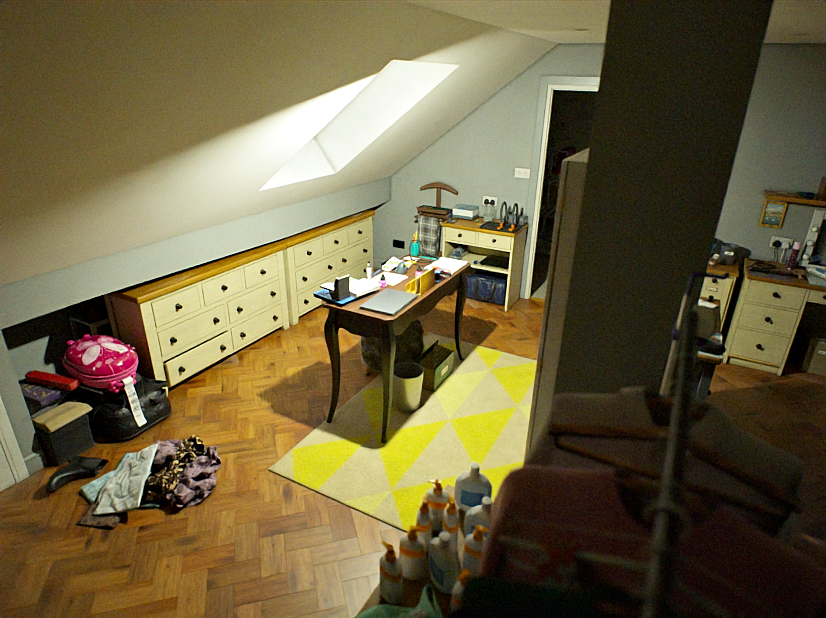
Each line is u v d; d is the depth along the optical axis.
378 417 3.394
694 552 0.782
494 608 0.697
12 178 1.783
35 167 1.802
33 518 2.563
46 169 1.852
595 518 0.843
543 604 0.658
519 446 3.150
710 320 1.346
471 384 3.784
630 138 1.544
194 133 2.237
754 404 3.617
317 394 3.638
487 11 2.461
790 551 0.731
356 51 2.388
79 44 1.399
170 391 3.633
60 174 1.934
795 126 3.784
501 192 5.041
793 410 3.556
